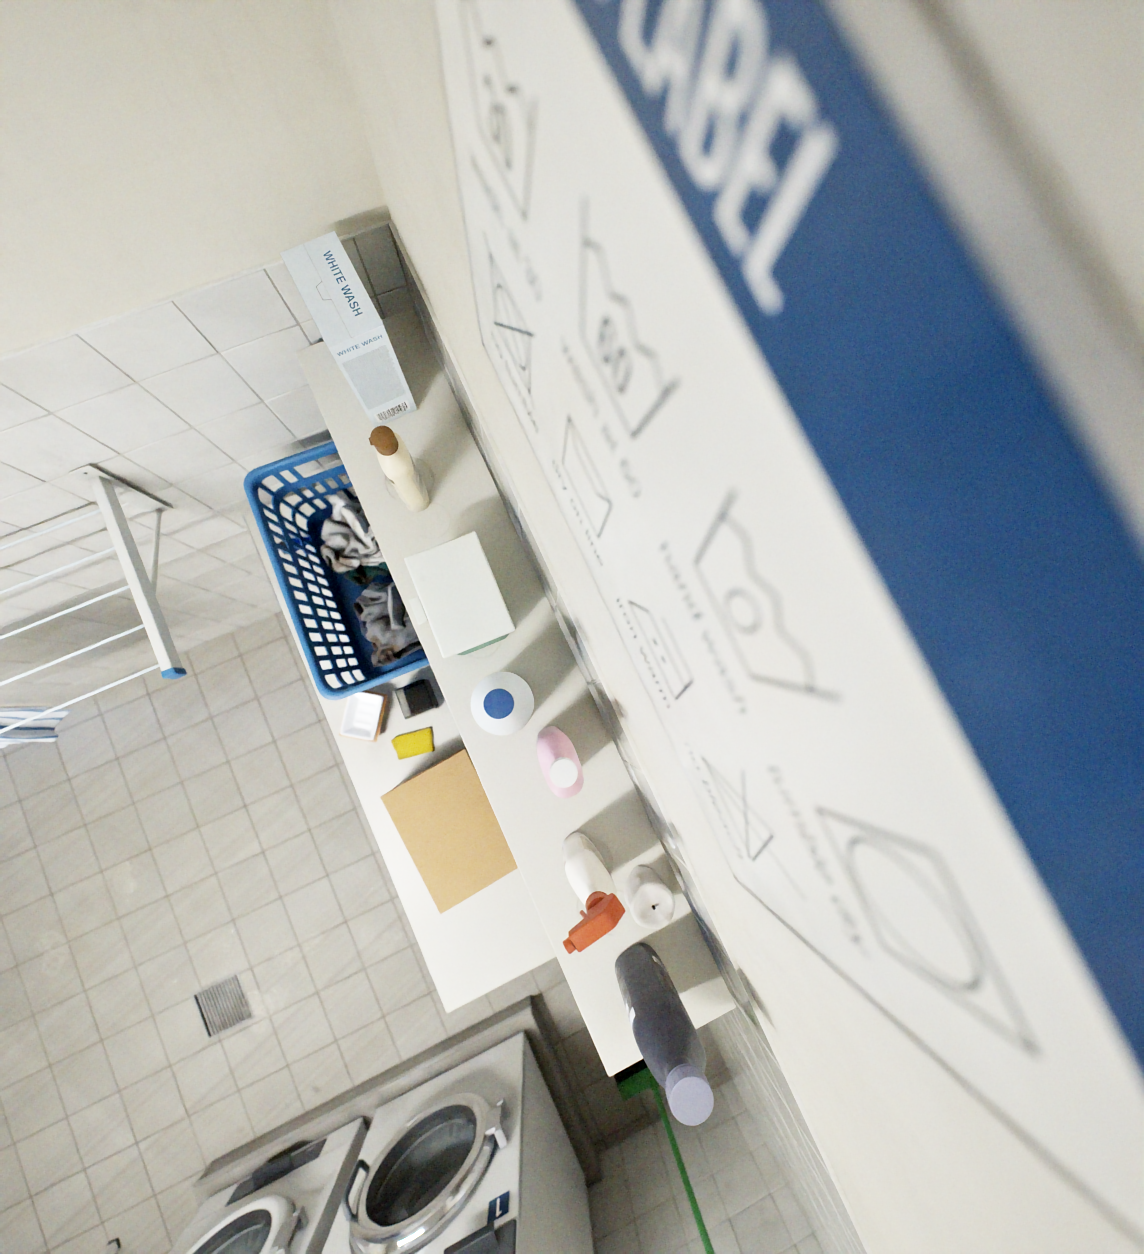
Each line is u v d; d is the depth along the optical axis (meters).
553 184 0.234
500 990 2.093
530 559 0.976
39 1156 1.936
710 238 0.153
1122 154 0.074
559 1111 1.941
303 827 2.131
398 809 1.159
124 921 2.052
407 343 0.971
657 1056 0.639
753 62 0.116
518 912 1.287
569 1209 1.604
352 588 1.363
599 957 0.852
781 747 0.260
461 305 0.590
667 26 0.135
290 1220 1.494
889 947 0.241
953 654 0.134
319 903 2.098
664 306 0.191
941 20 0.085
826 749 0.218
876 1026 0.317
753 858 0.398
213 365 0.949
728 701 0.304
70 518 1.159
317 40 0.607
